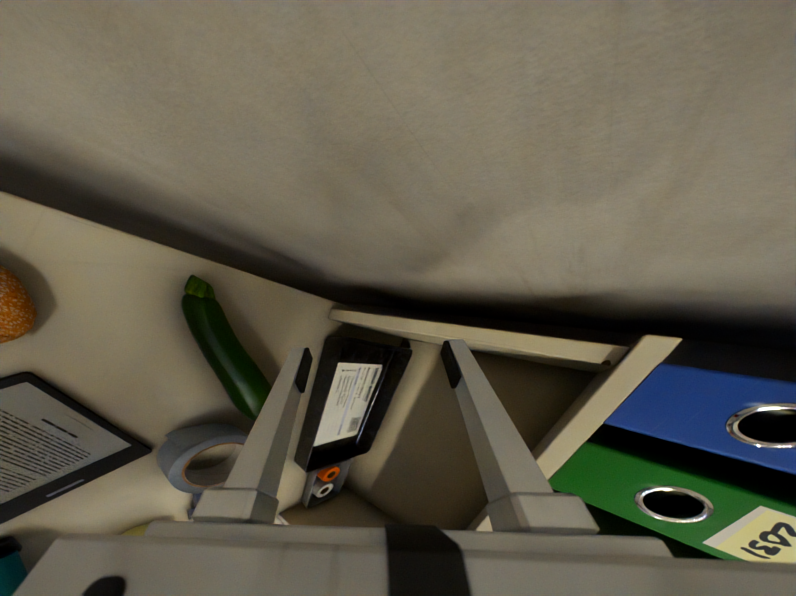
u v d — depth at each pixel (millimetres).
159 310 224
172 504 351
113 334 213
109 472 265
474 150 92
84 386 218
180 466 277
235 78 83
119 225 309
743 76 57
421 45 64
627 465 183
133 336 222
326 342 366
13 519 236
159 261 207
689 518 168
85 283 187
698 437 160
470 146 91
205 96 93
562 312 291
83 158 158
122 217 272
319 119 92
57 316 186
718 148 74
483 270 210
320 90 81
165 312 228
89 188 207
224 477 342
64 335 194
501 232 145
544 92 69
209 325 227
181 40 74
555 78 65
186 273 223
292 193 149
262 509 75
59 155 161
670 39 54
